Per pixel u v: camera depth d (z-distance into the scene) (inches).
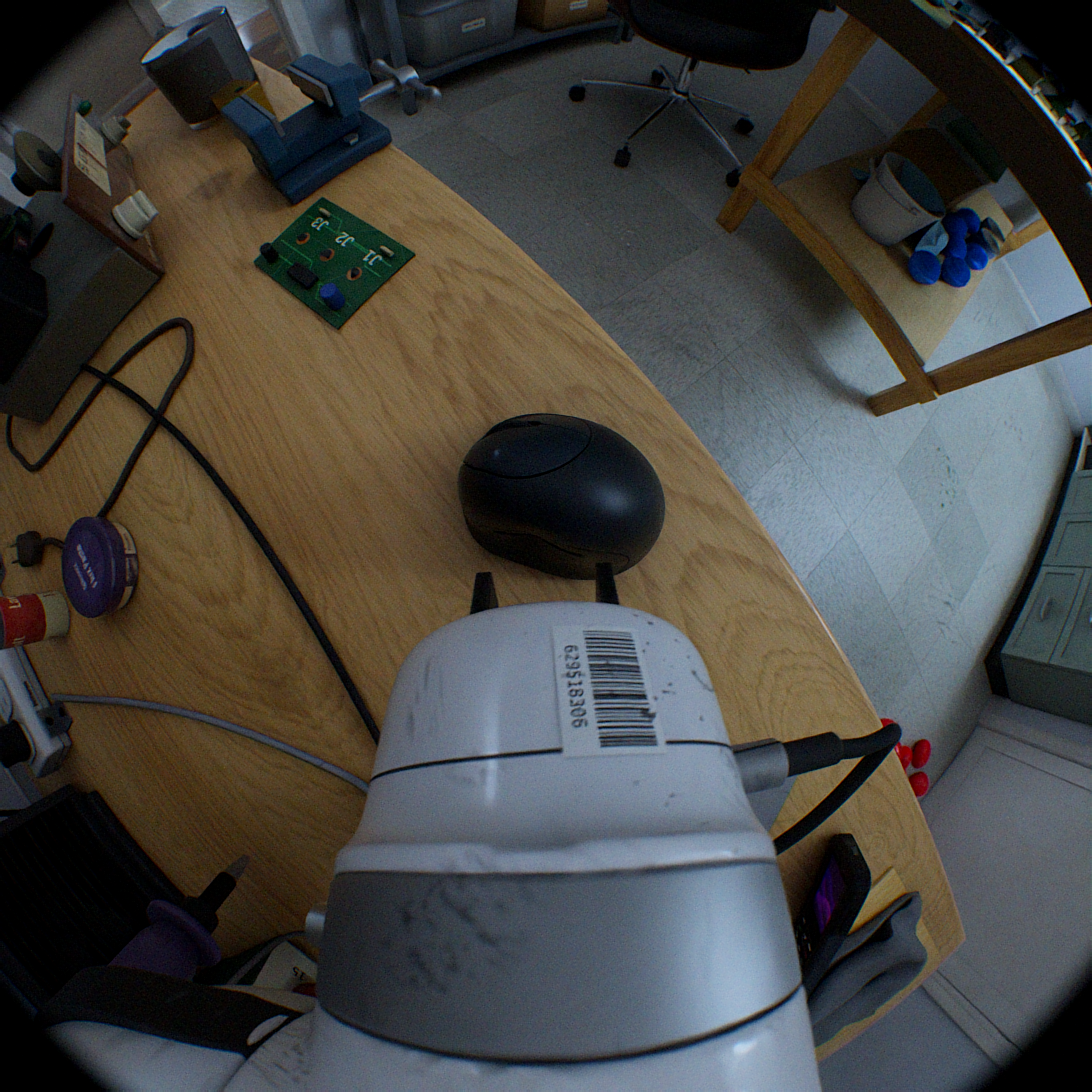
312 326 7.64
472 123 38.34
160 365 7.37
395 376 7.77
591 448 5.67
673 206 40.00
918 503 42.38
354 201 7.62
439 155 38.21
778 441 40.91
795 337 41.02
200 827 7.54
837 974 7.94
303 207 7.53
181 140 7.07
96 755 7.28
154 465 7.42
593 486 5.42
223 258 7.42
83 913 4.47
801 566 41.23
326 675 7.76
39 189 3.49
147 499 7.42
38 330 5.11
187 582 7.52
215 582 7.58
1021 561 44.47
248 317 7.52
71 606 7.23
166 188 7.14
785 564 8.32
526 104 38.71
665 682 2.86
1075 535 36.00
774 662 8.32
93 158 4.24
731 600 8.23
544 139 38.95
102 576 6.42
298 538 7.70
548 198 39.11
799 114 21.40
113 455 7.31
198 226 7.32
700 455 8.16
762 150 27.68
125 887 6.47
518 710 2.59
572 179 39.24
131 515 7.39
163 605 7.48
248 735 7.44
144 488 7.41
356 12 22.79
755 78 40.83
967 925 22.55
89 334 6.46
